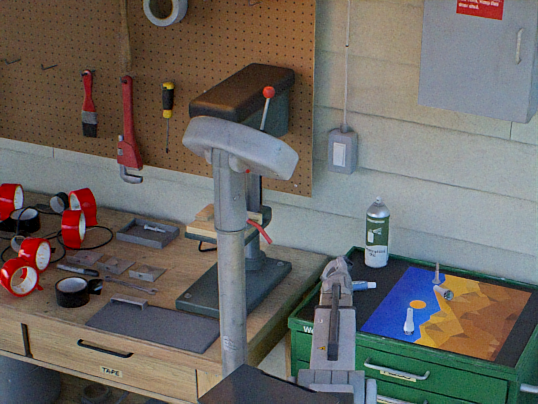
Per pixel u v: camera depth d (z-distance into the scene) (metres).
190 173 3.348
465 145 3.109
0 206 3.400
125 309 3.010
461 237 3.242
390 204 3.264
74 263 3.215
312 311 2.993
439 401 2.929
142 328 2.939
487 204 3.176
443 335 2.940
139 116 3.305
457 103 2.925
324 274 2.969
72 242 3.295
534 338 2.950
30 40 3.290
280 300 3.127
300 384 2.266
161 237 3.385
